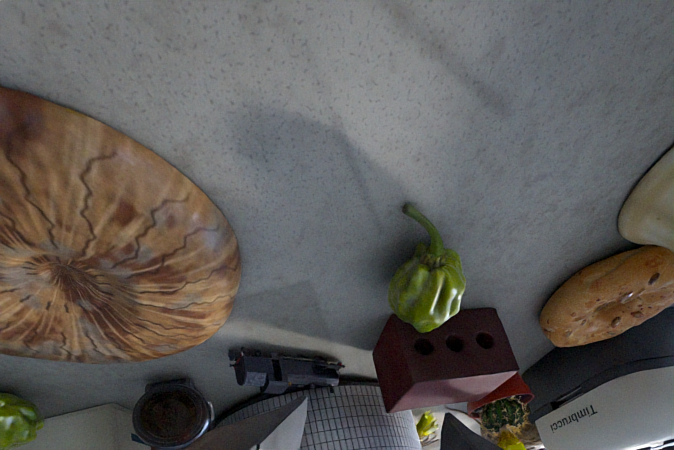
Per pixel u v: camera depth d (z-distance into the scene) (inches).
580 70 4.66
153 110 4.12
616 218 7.48
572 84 4.80
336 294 7.90
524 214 6.83
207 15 3.50
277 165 5.00
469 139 5.22
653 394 10.97
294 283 7.30
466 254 7.56
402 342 8.80
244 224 5.77
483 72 4.45
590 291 8.66
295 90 4.22
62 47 3.50
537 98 4.88
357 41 3.92
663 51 4.65
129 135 4.30
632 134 5.70
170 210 4.82
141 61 3.71
